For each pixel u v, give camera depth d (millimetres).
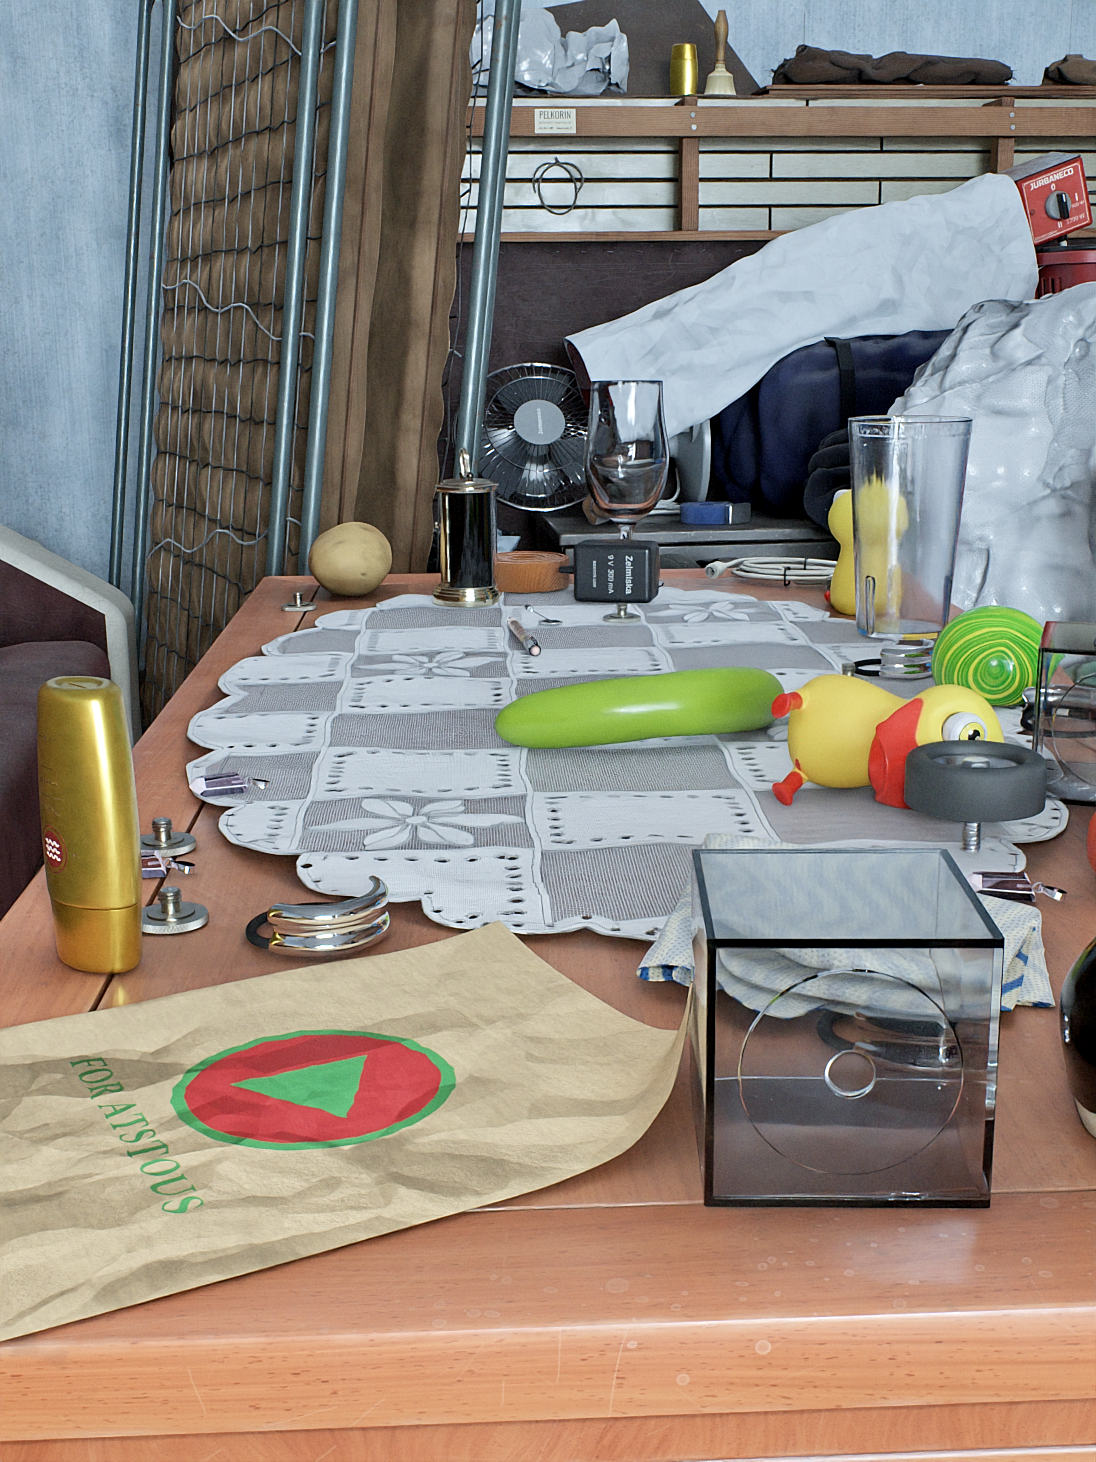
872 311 2588
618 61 2853
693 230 2797
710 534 2486
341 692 1089
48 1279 425
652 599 1409
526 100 2809
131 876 616
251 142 2227
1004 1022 577
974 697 792
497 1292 419
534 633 1283
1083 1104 491
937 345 2550
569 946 651
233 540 2277
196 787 843
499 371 2723
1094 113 2804
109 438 3287
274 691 1105
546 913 677
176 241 2568
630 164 2851
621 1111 505
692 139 2763
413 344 1986
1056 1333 412
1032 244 2615
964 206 2589
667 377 2566
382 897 650
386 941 659
